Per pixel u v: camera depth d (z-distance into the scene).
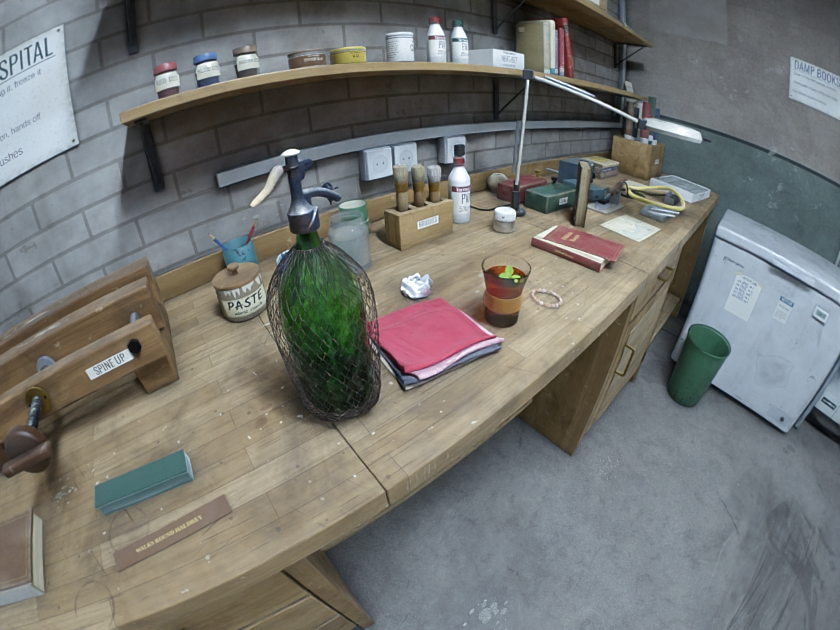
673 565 0.866
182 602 0.262
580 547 1.025
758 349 1.204
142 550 0.300
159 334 0.480
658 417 1.437
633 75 1.652
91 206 0.583
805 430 1.102
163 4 0.462
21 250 0.485
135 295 0.501
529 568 0.997
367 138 0.938
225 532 0.341
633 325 1.045
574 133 1.588
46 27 0.298
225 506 0.368
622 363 1.170
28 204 0.463
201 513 0.356
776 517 0.829
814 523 0.696
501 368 0.551
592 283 0.741
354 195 1.036
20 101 0.341
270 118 0.777
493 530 1.135
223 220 0.825
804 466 0.947
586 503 1.166
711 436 1.278
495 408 0.487
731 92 1.188
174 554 0.307
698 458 1.206
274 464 0.425
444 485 1.309
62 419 0.459
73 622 0.187
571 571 0.958
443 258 0.861
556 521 1.128
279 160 0.818
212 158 0.735
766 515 0.861
